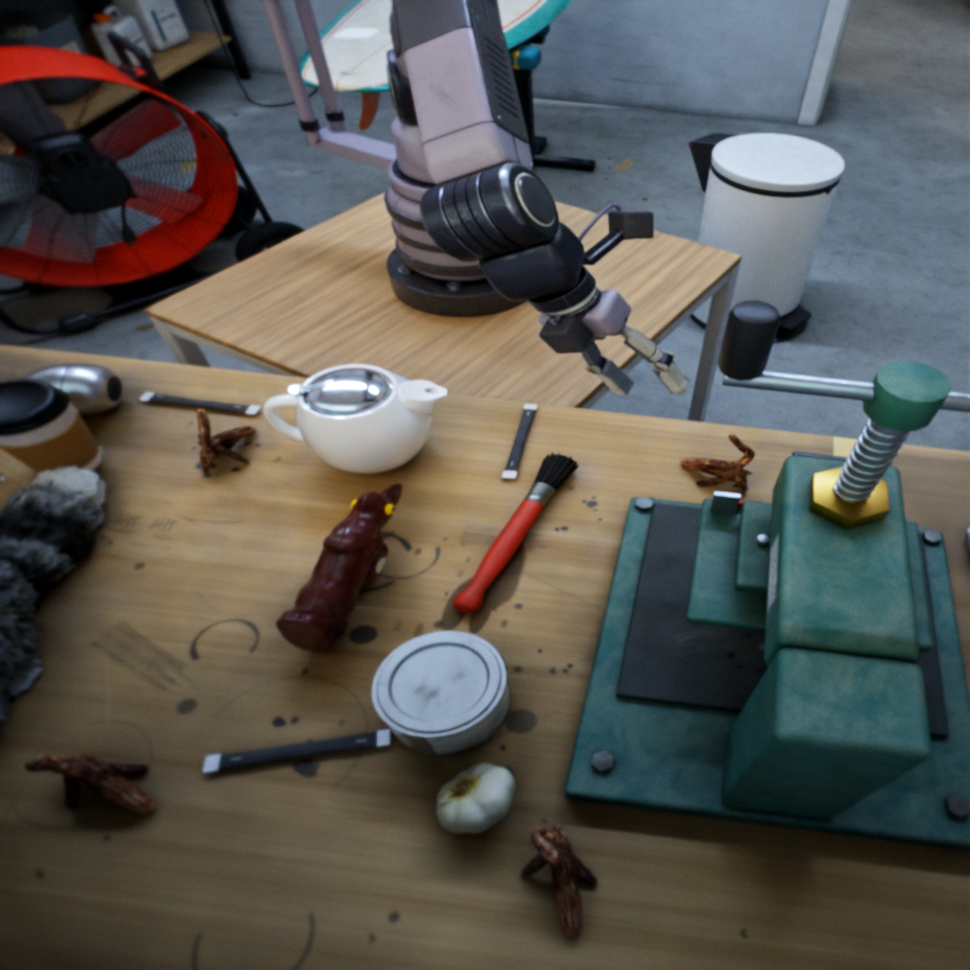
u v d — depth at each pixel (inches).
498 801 18.96
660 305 44.43
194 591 24.27
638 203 109.59
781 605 16.38
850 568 17.07
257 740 21.05
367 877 18.83
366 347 40.15
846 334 89.65
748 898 18.98
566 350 20.78
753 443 30.52
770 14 119.42
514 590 24.97
